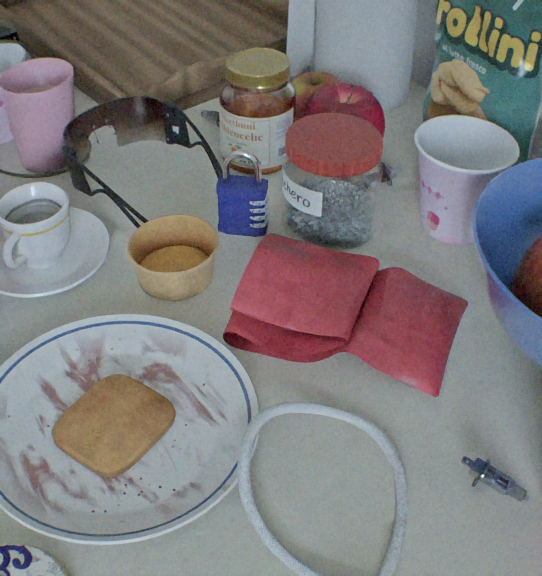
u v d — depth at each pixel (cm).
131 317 63.1
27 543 50.8
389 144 84.1
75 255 70.2
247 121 75.4
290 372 61.7
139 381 60.1
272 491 54.1
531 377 61.3
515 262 65.4
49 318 65.6
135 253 68.3
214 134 85.2
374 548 51.0
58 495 52.8
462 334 64.6
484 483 54.5
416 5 83.0
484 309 66.7
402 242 72.7
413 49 94.7
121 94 84.8
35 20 105.9
